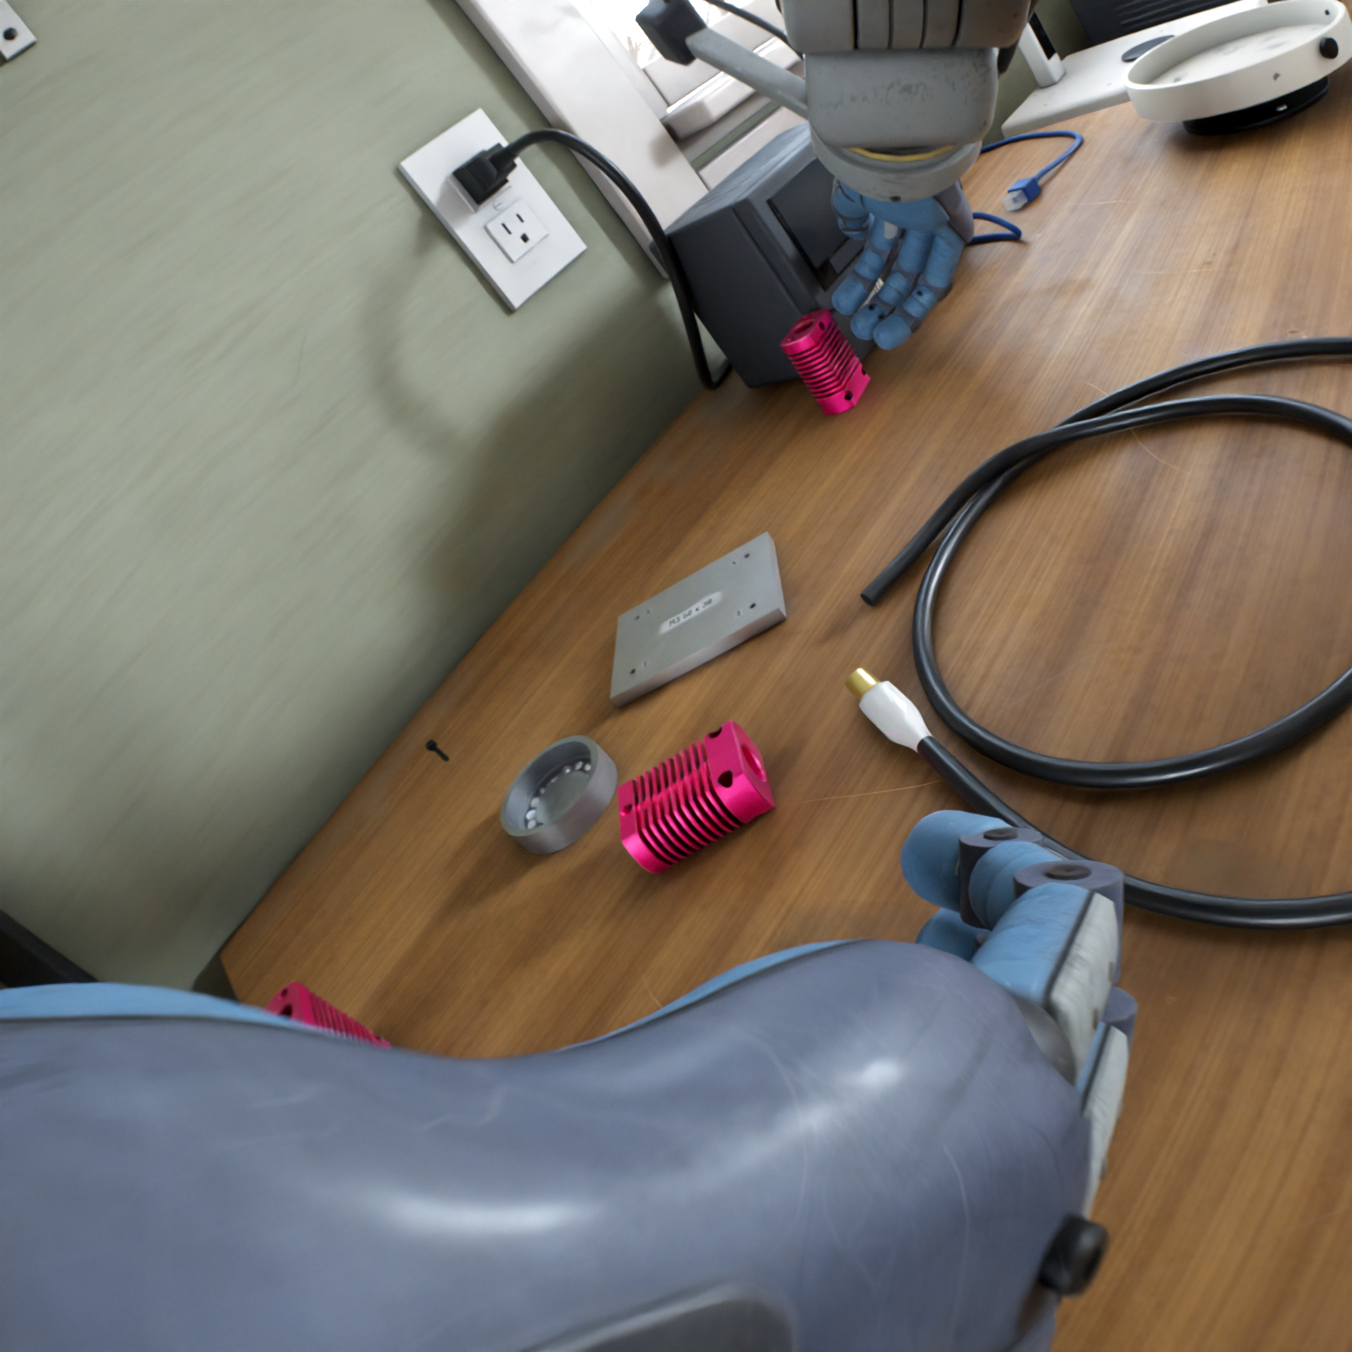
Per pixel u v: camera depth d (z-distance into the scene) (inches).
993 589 11.31
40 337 14.82
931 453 14.60
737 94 22.30
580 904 11.73
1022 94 34.15
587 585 19.01
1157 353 12.68
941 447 14.55
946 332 17.62
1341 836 6.29
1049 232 18.31
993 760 9.21
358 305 18.82
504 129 20.48
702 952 9.87
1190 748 7.89
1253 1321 4.24
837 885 9.45
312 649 18.86
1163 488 10.60
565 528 22.46
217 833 17.75
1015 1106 2.03
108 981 16.30
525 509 21.76
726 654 13.98
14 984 13.85
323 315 18.37
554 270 21.48
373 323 19.08
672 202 22.91
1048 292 16.27
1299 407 9.61
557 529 22.33
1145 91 16.88
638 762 13.31
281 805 18.60
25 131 13.95
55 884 15.64
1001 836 4.62
